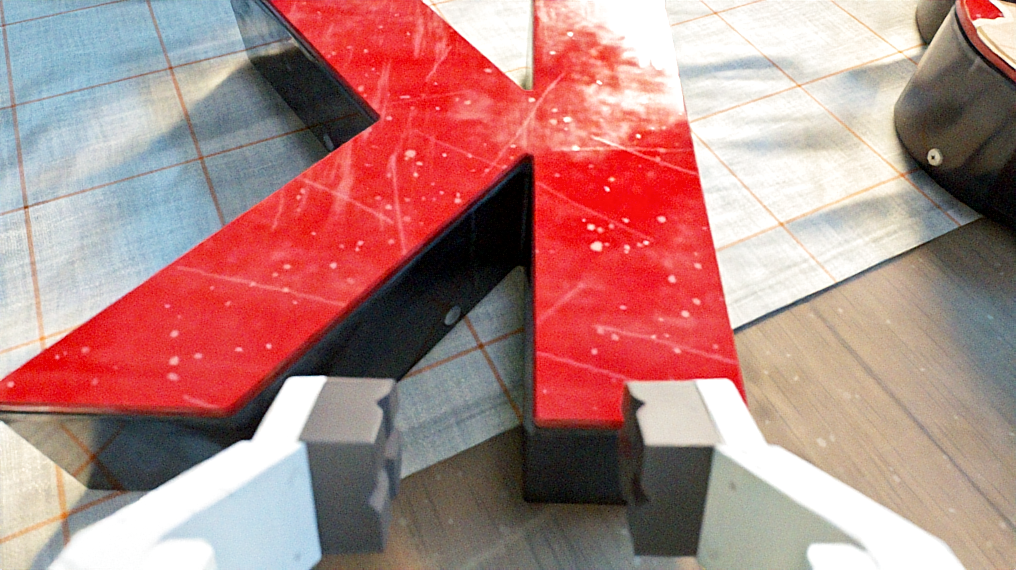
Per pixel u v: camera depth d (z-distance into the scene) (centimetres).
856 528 6.7
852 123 22.3
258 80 22.5
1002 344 17.5
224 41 23.7
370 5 18.2
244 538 7.6
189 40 23.7
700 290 13.0
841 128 22.1
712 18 25.6
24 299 17.2
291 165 20.3
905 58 24.5
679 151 15.2
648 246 13.6
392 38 17.4
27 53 22.9
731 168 20.8
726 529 8.2
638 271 13.2
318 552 8.8
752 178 20.6
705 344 12.3
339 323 12.6
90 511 14.1
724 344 12.3
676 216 14.1
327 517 8.7
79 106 21.5
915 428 16.0
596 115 15.9
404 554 13.9
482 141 15.2
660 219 14.0
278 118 21.5
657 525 8.7
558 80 16.6
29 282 17.5
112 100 21.7
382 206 14.0
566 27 17.9
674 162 15.0
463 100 16.0
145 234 18.5
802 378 16.7
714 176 20.6
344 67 16.6
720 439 8.3
